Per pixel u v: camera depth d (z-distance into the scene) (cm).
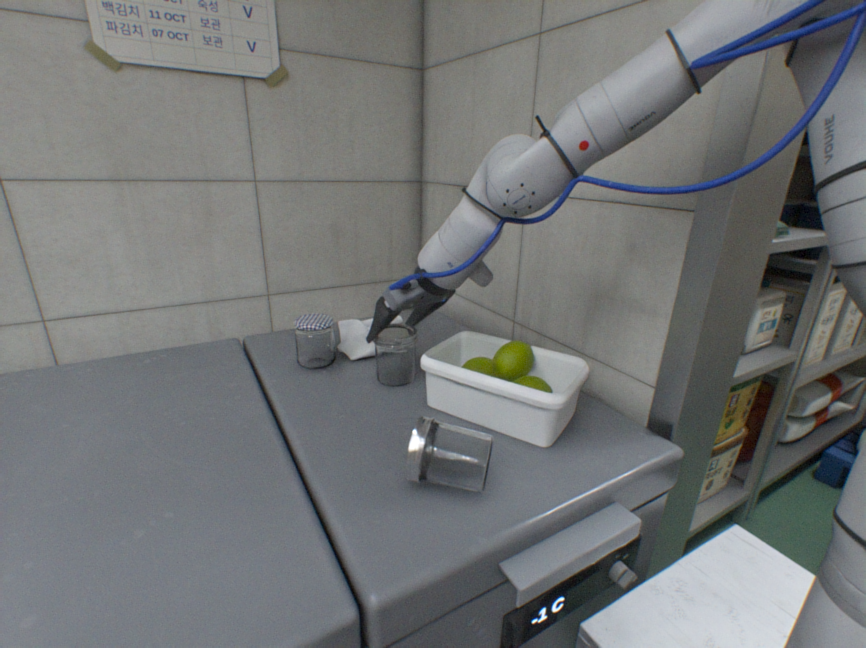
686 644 50.3
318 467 53.5
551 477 53.0
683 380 60.4
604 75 63.6
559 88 70.8
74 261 82.4
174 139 84.3
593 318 72.3
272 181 95.3
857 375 216.5
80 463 53.0
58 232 79.9
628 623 52.4
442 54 96.6
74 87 75.1
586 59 65.7
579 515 49.9
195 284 93.9
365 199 107.0
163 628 34.9
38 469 51.8
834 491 193.7
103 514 45.7
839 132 37.5
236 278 97.7
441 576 40.8
